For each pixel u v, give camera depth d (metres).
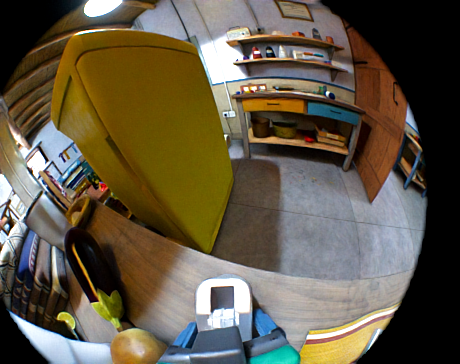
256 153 1.555
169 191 0.464
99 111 0.221
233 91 1.385
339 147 0.833
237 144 1.848
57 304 0.102
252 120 1.325
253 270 0.145
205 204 0.742
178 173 0.503
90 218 0.359
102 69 0.153
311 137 1.097
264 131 1.236
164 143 0.417
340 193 0.774
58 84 0.135
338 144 0.822
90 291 0.110
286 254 0.695
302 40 0.350
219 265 0.164
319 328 0.051
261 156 1.482
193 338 0.070
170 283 0.161
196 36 0.831
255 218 0.964
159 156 0.404
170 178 0.463
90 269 0.134
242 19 0.459
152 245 0.218
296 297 0.098
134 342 0.062
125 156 0.330
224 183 1.034
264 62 0.879
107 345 0.070
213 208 0.855
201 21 0.602
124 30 0.121
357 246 0.435
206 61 1.139
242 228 0.944
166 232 0.907
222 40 0.815
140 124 0.316
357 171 0.793
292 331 0.068
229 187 1.176
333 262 0.494
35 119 0.906
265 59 0.745
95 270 0.139
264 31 0.518
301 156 1.273
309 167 1.119
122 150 0.313
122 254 0.219
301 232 0.748
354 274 0.335
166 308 0.134
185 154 0.534
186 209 0.571
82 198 0.415
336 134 0.823
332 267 0.477
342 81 0.457
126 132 0.282
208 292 0.102
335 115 0.598
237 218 1.017
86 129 0.314
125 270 0.192
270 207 0.984
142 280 0.172
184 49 0.398
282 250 0.725
